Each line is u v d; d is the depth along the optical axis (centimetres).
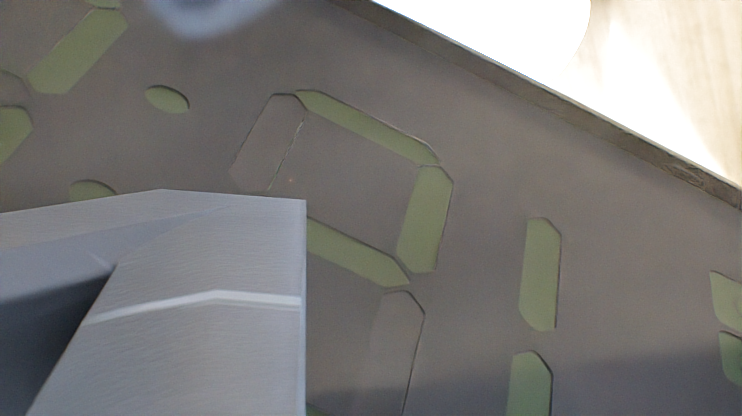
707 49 23.3
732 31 22.8
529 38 23.0
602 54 24.8
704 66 23.6
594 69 25.1
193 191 7.4
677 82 24.1
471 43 23.9
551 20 22.4
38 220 6.0
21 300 5.0
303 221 6.5
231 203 7.0
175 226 6.3
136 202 6.8
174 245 5.8
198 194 7.3
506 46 23.5
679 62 23.9
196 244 5.7
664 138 25.0
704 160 24.7
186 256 5.5
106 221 6.1
